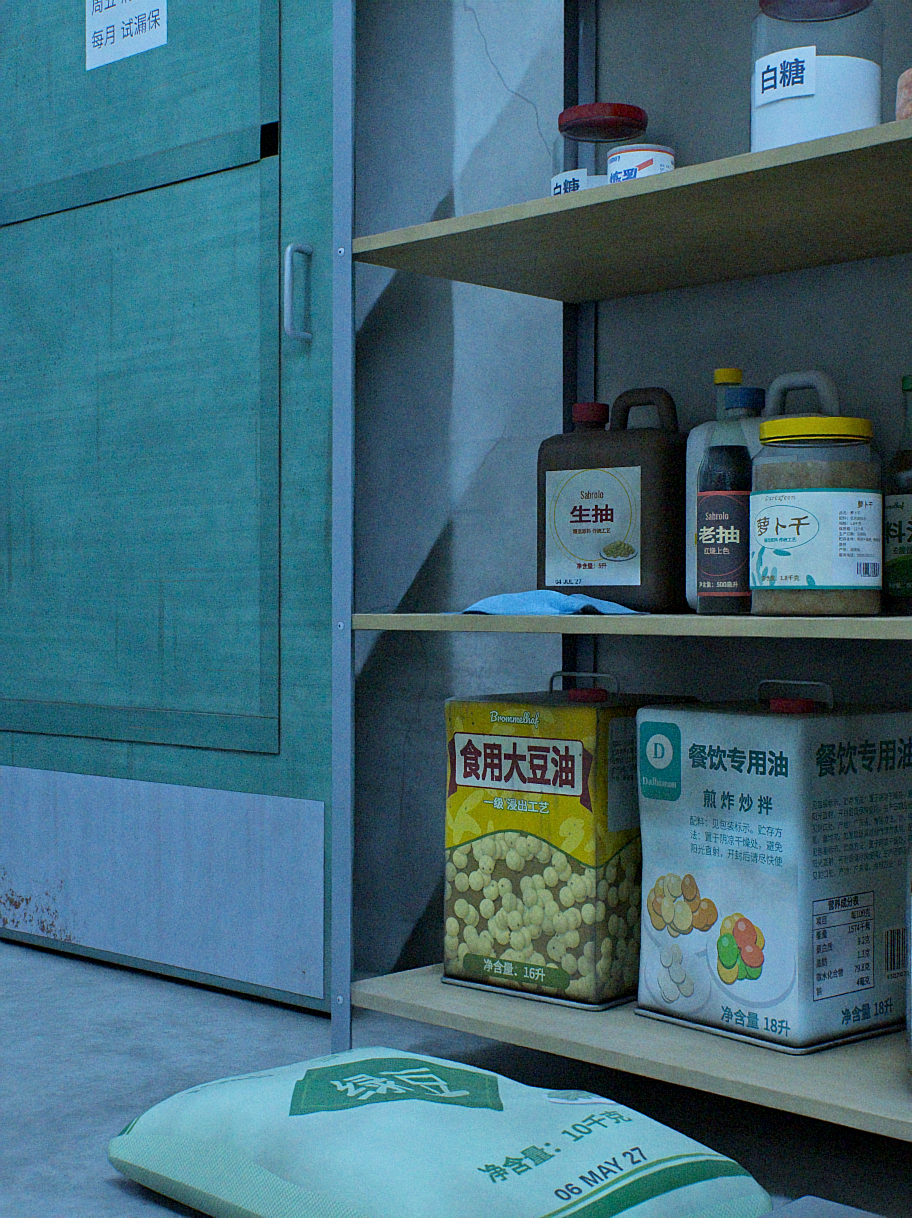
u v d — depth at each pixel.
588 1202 1.409
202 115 2.533
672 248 1.983
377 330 2.646
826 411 1.971
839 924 1.773
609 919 1.930
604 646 2.333
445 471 2.544
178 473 2.572
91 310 2.716
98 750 2.704
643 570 2.096
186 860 2.556
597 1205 1.409
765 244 1.962
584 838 1.924
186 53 2.558
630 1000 1.956
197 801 2.539
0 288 2.885
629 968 1.962
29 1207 1.641
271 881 2.430
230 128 2.491
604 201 1.755
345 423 2.023
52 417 2.787
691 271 2.121
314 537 2.373
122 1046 2.227
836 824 1.772
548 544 2.182
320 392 2.365
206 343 2.528
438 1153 1.447
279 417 2.418
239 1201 1.541
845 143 1.560
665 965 1.870
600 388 2.338
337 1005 2.032
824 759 1.757
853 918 1.788
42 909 2.801
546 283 2.201
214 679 2.516
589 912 1.919
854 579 1.710
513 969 1.984
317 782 2.369
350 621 2.017
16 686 2.855
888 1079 1.649
